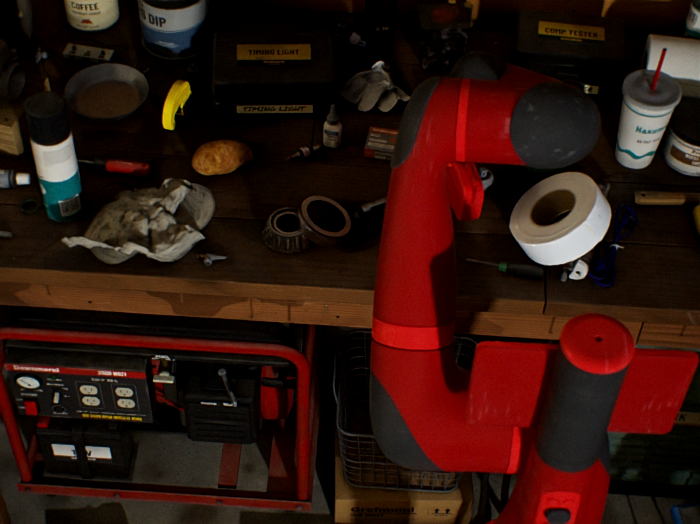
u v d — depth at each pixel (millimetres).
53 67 2404
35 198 2173
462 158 1586
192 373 2609
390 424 1653
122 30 2480
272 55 2313
